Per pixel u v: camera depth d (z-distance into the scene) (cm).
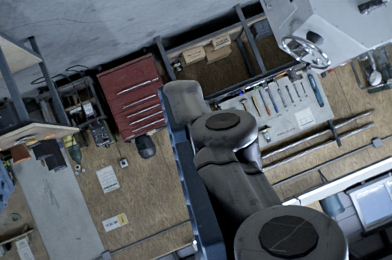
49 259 475.7
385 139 490.4
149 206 482.0
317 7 213.2
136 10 327.0
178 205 483.1
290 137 489.2
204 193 6.9
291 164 488.4
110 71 434.7
